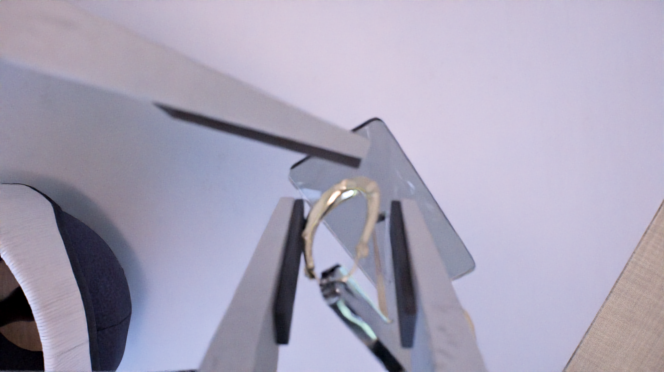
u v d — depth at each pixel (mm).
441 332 63
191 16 415
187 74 51
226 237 435
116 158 431
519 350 439
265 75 419
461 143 421
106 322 357
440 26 411
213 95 54
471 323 105
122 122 427
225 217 433
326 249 434
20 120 429
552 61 411
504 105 416
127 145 429
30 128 430
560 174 421
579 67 411
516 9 407
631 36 407
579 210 424
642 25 406
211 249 437
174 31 417
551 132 417
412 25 411
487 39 411
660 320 429
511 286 433
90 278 354
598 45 408
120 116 426
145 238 438
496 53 412
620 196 422
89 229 380
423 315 67
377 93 418
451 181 424
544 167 421
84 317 326
